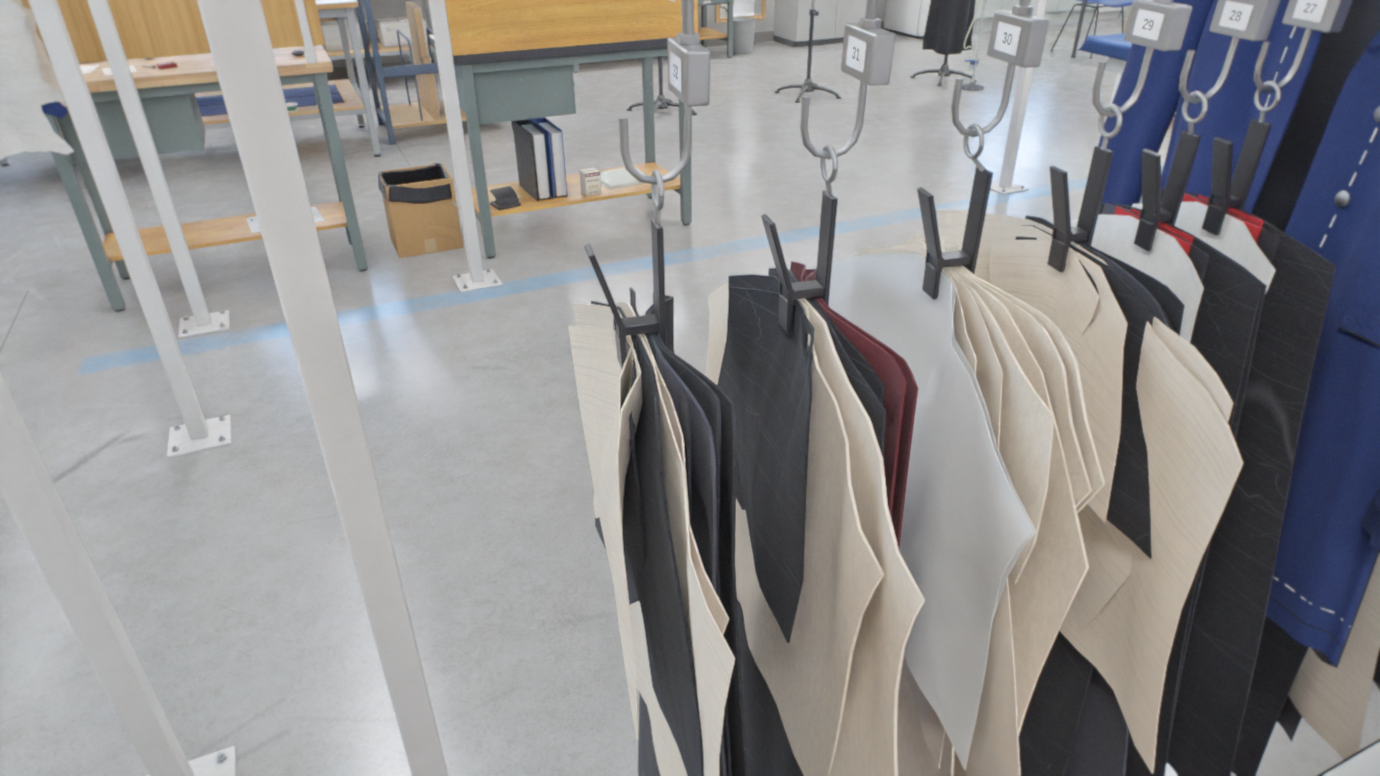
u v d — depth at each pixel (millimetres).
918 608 564
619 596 620
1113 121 1154
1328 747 1786
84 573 1375
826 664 736
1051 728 976
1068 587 705
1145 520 757
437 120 5766
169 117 3371
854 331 671
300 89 5675
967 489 705
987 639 706
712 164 5292
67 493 2536
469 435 2783
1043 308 841
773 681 893
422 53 5667
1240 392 826
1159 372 720
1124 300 749
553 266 3955
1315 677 1150
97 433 2805
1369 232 844
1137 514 764
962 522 720
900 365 662
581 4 3657
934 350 767
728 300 831
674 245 4166
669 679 671
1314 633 981
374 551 1086
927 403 750
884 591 602
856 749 728
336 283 3807
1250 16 749
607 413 703
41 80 2803
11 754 1788
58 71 2178
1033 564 740
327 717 1862
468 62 3576
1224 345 824
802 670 805
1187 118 807
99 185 2328
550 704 1888
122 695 1503
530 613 2118
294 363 3194
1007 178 4822
